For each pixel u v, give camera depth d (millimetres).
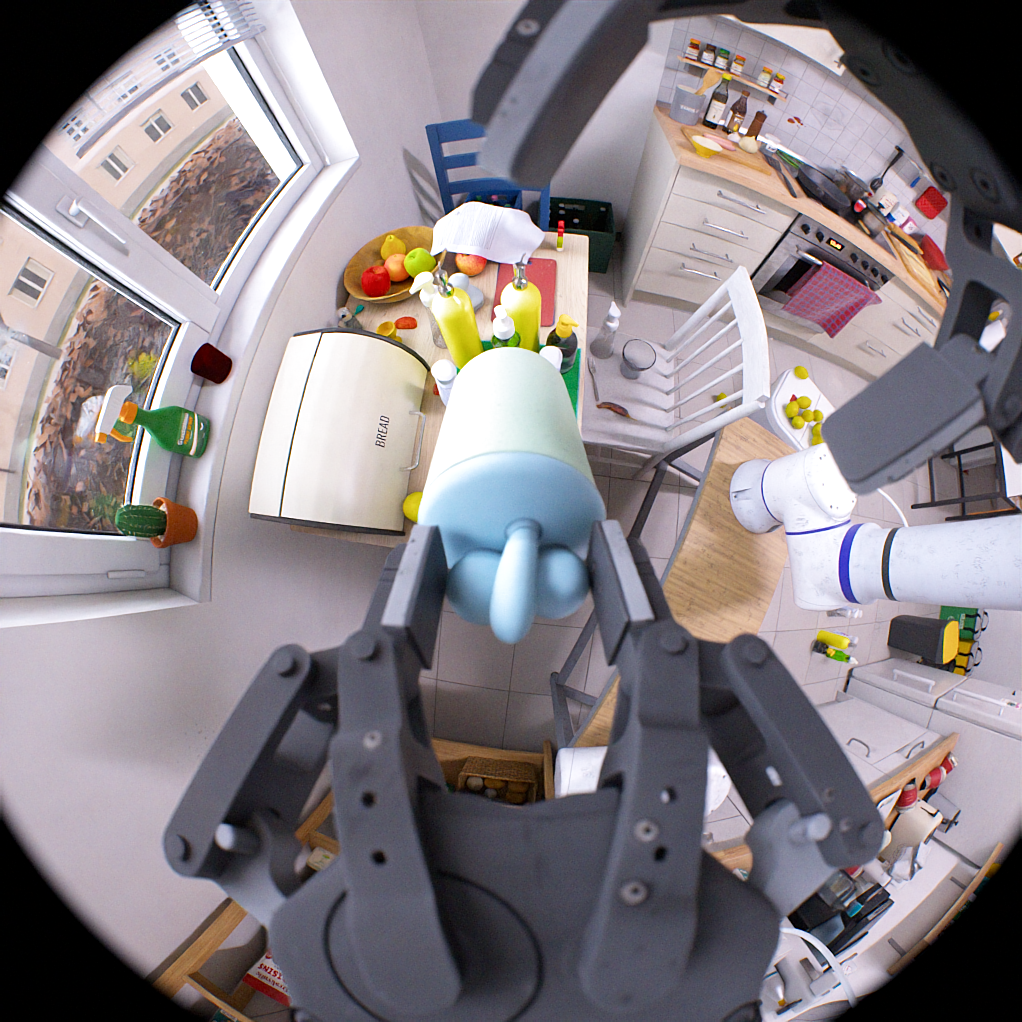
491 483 88
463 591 90
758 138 573
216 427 439
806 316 999
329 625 870
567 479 90
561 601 90
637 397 945
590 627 1192
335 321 715
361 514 535
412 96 545
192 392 431
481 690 1316
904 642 1039
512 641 78
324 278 615
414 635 67
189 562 417
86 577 224
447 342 570
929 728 498
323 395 500
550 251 702
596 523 91
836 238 585
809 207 526
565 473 90
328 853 504
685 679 51
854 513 1296
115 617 229
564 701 1039
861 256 583
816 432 1019
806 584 502
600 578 87
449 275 706
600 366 959
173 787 238
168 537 351
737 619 702
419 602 73
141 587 344
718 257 934
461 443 99
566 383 661
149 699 260
